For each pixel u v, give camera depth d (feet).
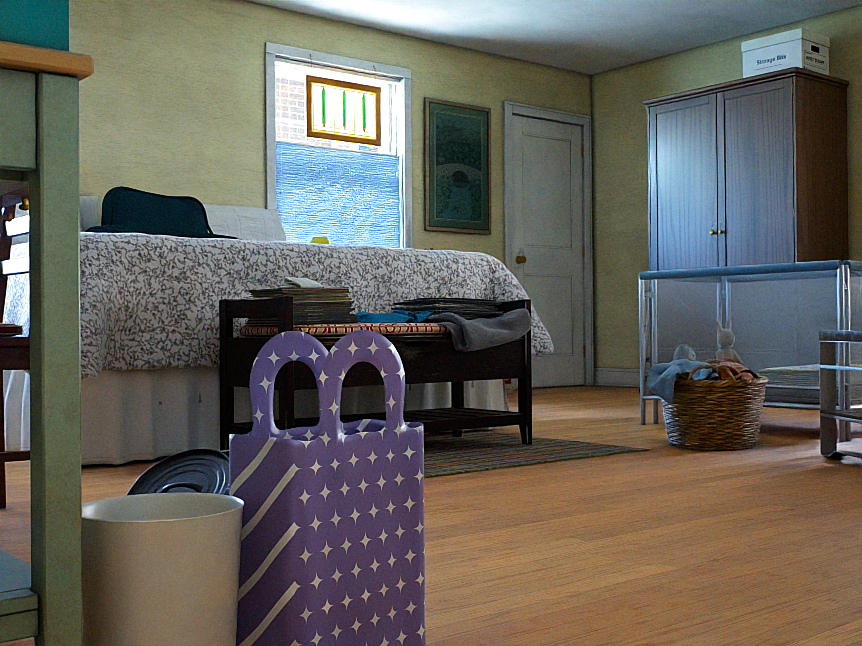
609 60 25.303
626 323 25.900
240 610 4.357
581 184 26.535
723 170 21.304
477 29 22.573
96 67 18.577
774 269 14.151
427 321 12.687
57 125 3.594
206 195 19.910
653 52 24.597
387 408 4.609
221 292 12.343
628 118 25.833
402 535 4.682
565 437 14.279
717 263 21.423
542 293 25.641
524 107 25.190
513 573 6.427
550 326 25.805
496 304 13.282
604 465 11.375
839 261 13.462
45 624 3.554
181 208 17.829
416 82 23.176
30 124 3.568
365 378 11.588
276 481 4.223
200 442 12.363
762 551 6.991
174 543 3.861
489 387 15.238
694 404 12.601
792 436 14.159
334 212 21.856
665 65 24.942
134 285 11.670
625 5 20.972
